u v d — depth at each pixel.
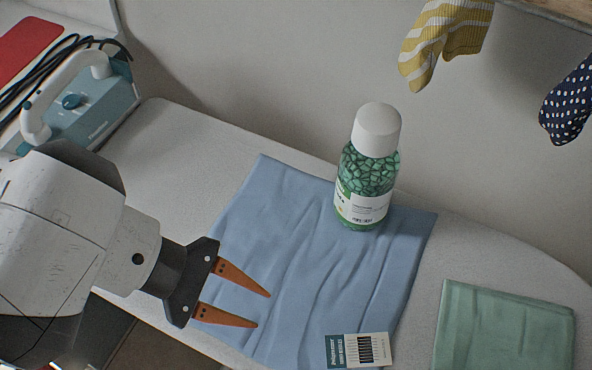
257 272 0.709
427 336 0.658
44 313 0.344
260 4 0.802
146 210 0.766
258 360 0.636
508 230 0.937
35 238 0.347
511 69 0.679
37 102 0.731
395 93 0.816
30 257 0.343
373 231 0.750
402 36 0.726
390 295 0.691
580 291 0.695
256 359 0.637
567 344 0.643
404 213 0.768
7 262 0.338
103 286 0.478
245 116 1.049
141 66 1.082
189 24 0.912
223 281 0.699
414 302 0.686
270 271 0.710
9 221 0.350
